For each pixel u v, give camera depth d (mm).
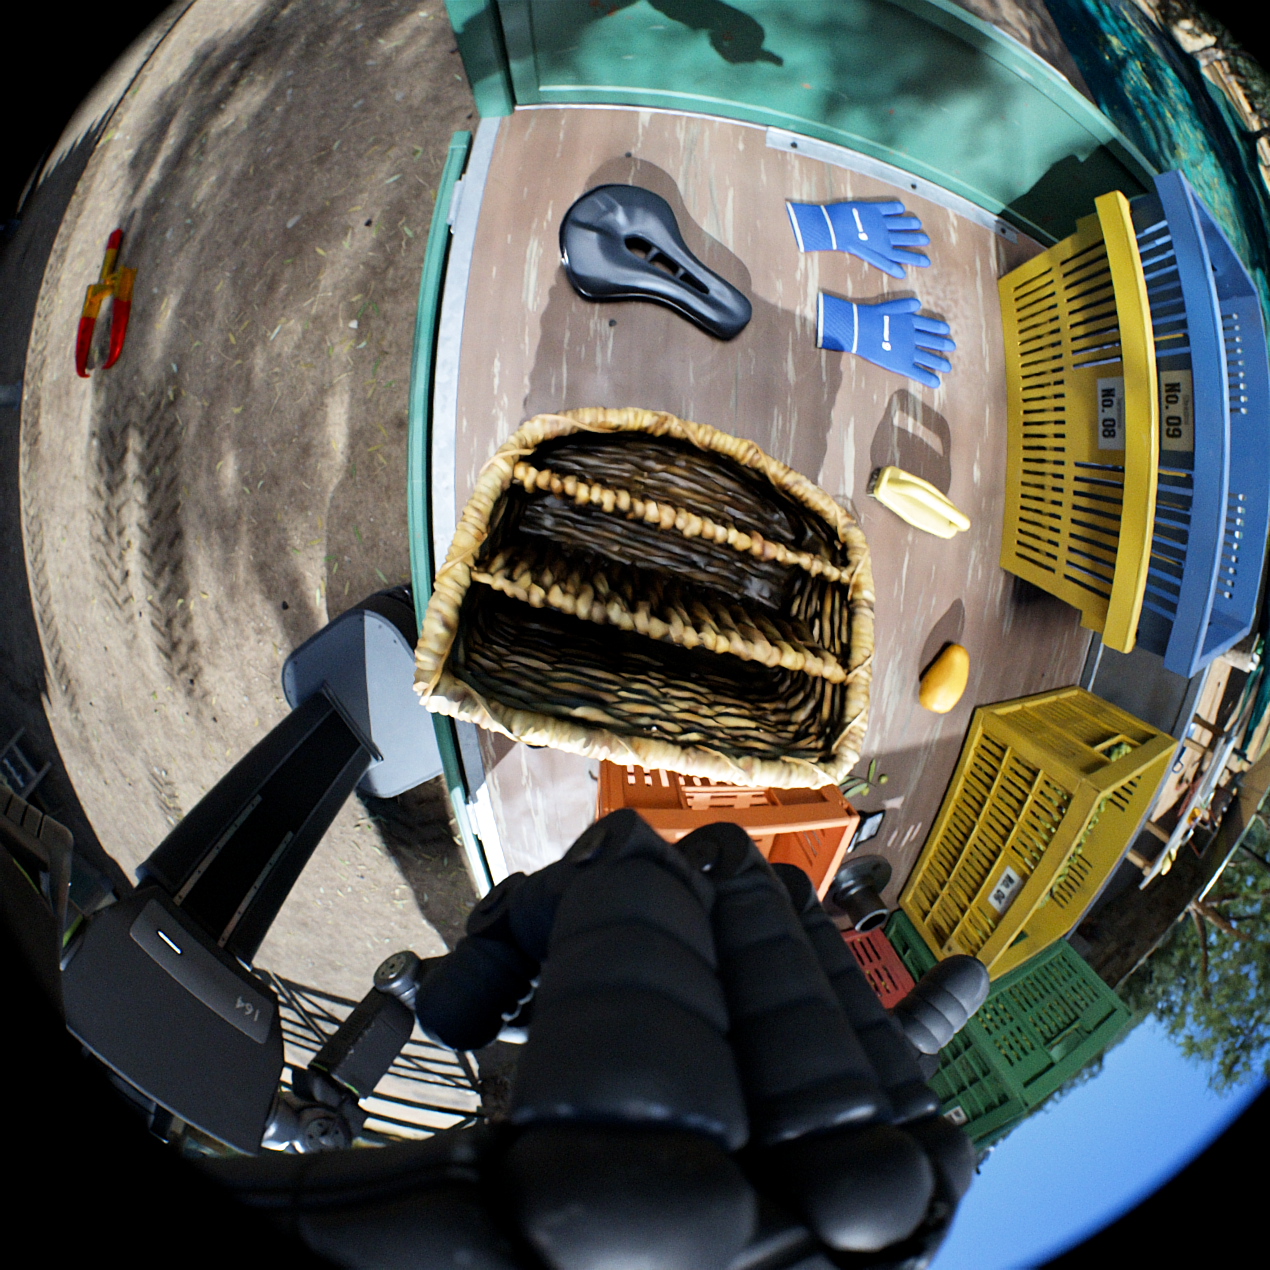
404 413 956
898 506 522
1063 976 496
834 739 354
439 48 628
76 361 475
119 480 723
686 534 368
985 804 615
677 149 406
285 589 980
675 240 401
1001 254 505
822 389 513
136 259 513
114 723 858
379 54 573
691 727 345
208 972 168
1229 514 357
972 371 542
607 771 504
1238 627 325
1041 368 473
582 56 278
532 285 427
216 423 816
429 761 917
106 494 709
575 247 378
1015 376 532
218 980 172
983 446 572
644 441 478
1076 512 451
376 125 688
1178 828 1281
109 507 724
